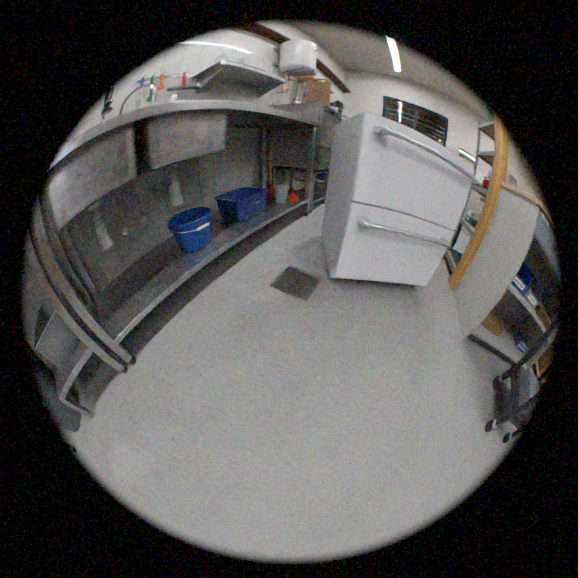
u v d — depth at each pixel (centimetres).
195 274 98.0
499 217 42.5
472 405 41.0
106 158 19.7
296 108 97.3
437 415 44.2
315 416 51.0
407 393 54.3
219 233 96.5
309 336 73.9
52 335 16.1
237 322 77.0
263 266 104.7
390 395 54.7
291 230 138.0
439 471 23.6
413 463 31.9
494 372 48.6
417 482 24.1
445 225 58.8
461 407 42.8
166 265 75.3
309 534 14.4
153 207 83.2
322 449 42.3
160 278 68.6
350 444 42.9
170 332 69.8
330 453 41.1
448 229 59.8
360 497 26.2
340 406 53.4
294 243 124.0
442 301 91.1
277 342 71.3
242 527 15.7
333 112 103.4
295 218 155.7
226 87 63.1
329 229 101.9
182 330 71.4
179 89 37.7
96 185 21.9
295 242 125.1
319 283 96.6
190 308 80.4
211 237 90.0
